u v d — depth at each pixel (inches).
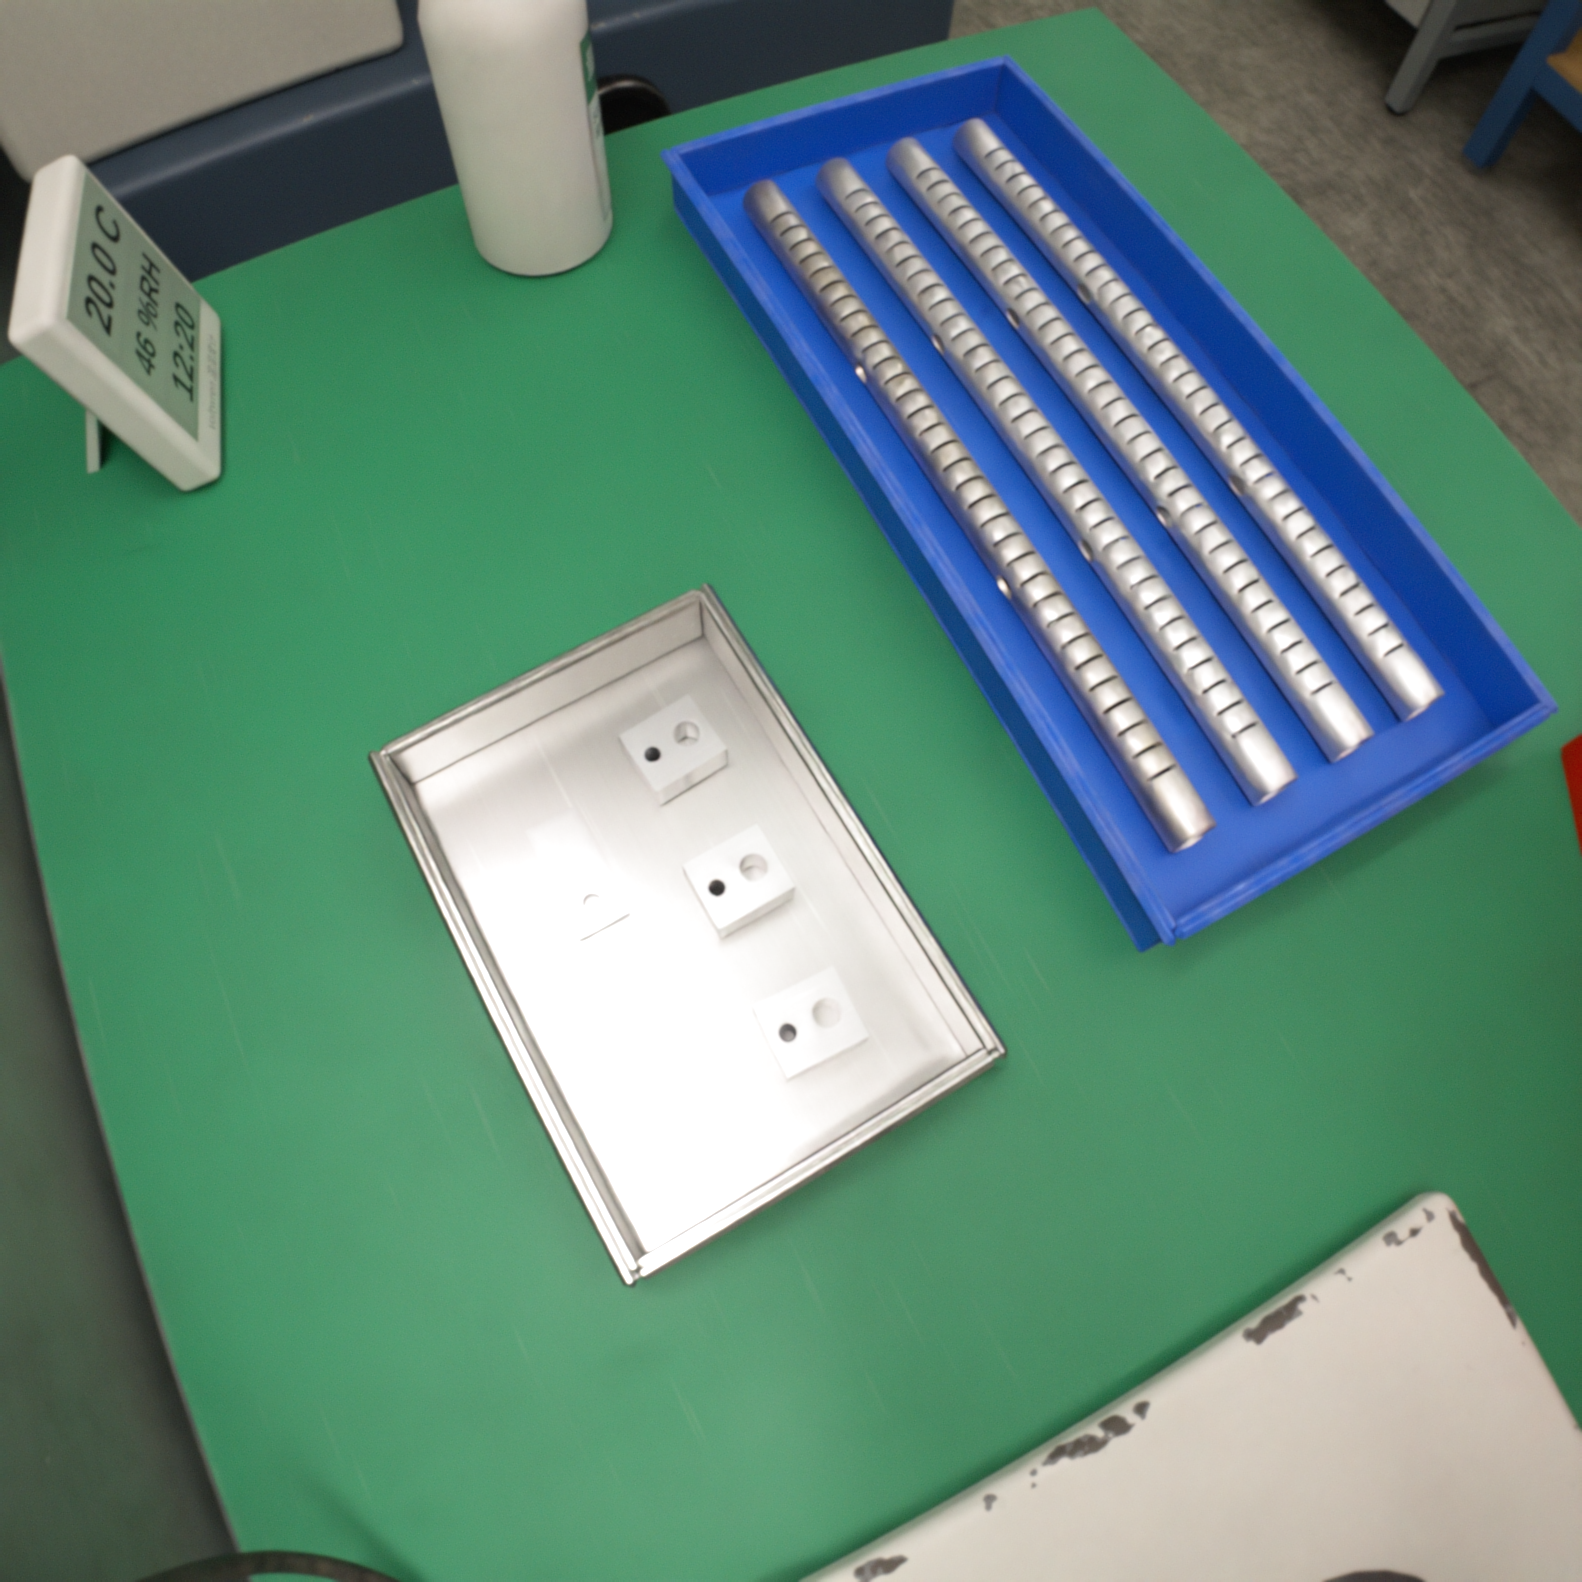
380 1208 13.75
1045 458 17.65
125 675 16.68
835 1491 12.57
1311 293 20.62
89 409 15.69
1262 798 15.60
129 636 16.96
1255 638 16.71
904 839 15.95
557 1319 13.30
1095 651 16.23
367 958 15.05
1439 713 16.86
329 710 16.53
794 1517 12.44
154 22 21.06
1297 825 16.04
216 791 15.96
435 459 18.41
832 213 20.82
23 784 16.04
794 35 27.97
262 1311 13.16
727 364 19.36
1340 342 20.12
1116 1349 13.28
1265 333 20.11
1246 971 15.27
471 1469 12.54
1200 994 15.14
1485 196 68.49
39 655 16.79
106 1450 11.32
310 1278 13.36
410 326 19.61
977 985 15.13
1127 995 15.11
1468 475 18.96
